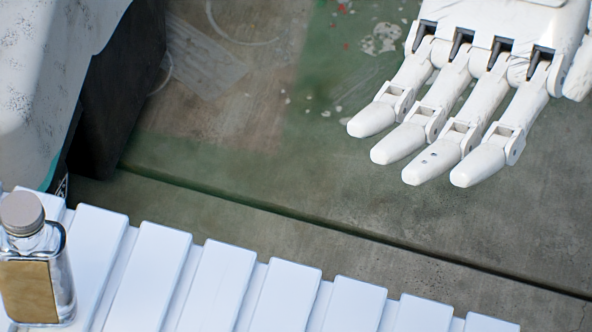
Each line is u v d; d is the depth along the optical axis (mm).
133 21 1673
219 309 888
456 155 704
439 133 730
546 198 1776
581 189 1784
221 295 892
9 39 1389
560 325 1702
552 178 1789
